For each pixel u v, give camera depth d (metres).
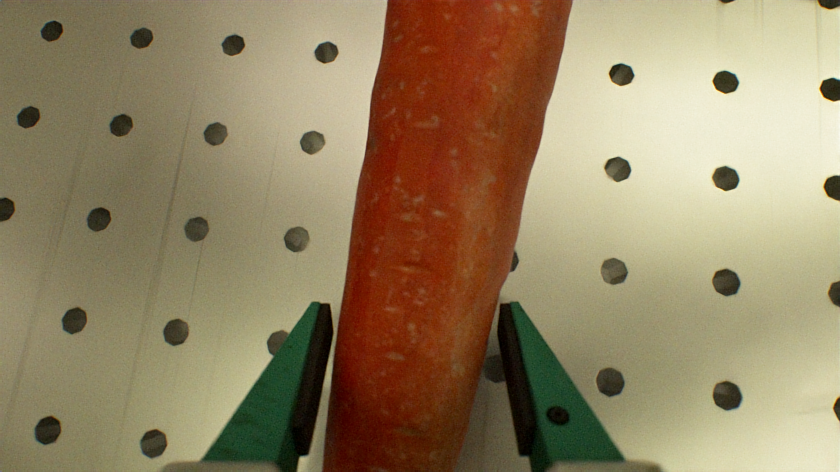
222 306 0.122
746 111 0.126
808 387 0.113
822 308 0.116
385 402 0.087
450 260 0.088
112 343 0.122
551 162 0.126
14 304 0.125
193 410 0.118
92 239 0.127
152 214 0.128
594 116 0.128
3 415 0.120
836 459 0.110
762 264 0.118
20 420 0.119
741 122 0.125
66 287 0.125
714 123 0.126
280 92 0.133
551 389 0.086
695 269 0.119
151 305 0.123
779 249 0.119
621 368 0.115
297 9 0.137
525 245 0.122
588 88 0.129
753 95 0.127
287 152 0.129
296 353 0.093
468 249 0.089
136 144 0.132
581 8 0.134
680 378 0.114
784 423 0.112
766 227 0.120
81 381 0.121
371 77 0.132
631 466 0.071
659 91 0.128
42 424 0.121
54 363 0.122
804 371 0.113
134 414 0.118
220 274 0.124
